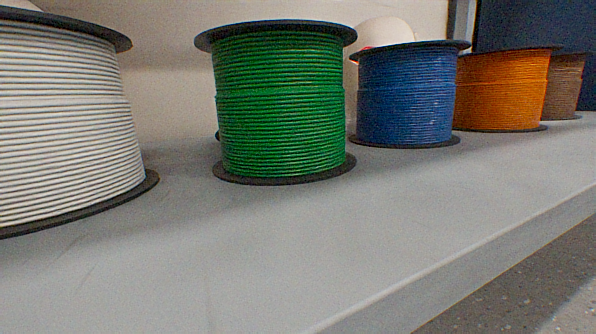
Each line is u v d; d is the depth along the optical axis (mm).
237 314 90
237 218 164
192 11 535
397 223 147
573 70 507
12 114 154
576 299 330
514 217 147
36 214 167
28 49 156
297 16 641
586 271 378
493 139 366
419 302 109
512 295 342
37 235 155
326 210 168
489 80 417
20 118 155
